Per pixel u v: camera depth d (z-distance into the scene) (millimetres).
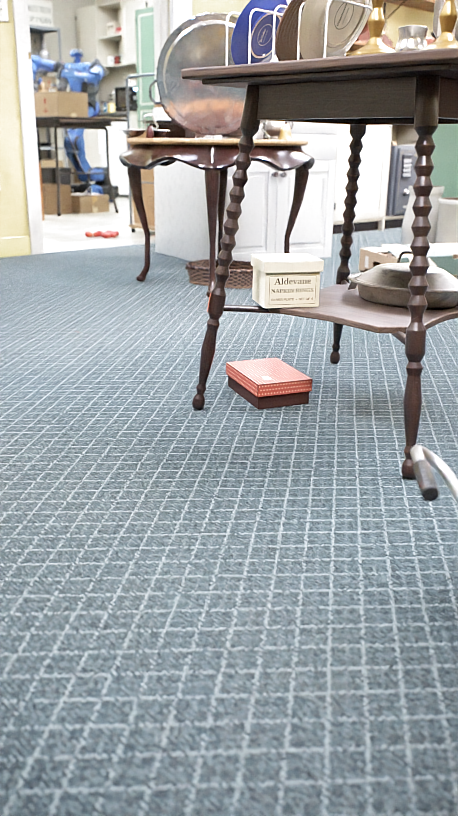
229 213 1586
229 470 1412
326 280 3431
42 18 8336
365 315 1546
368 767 740
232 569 1083
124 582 1047
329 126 3900
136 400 1793
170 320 2614
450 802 701
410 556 1123
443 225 3783
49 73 8916
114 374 1993
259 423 1653
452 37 1192
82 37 8913
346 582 1054
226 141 2799
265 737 776
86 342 2311
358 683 856
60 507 1261
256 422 1659
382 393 1865
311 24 1357
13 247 4040
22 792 707
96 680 855
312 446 1530
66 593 1020
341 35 1420
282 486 1349
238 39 1485
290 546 1147
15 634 934
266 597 1016
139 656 896
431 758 752
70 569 1078
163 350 2231
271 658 896
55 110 5977
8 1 3708
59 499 1289
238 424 1646
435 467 954
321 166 3943
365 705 822
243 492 1324
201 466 1429
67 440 1546
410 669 880
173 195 3987
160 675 865
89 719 797
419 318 1330
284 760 747
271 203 3844
